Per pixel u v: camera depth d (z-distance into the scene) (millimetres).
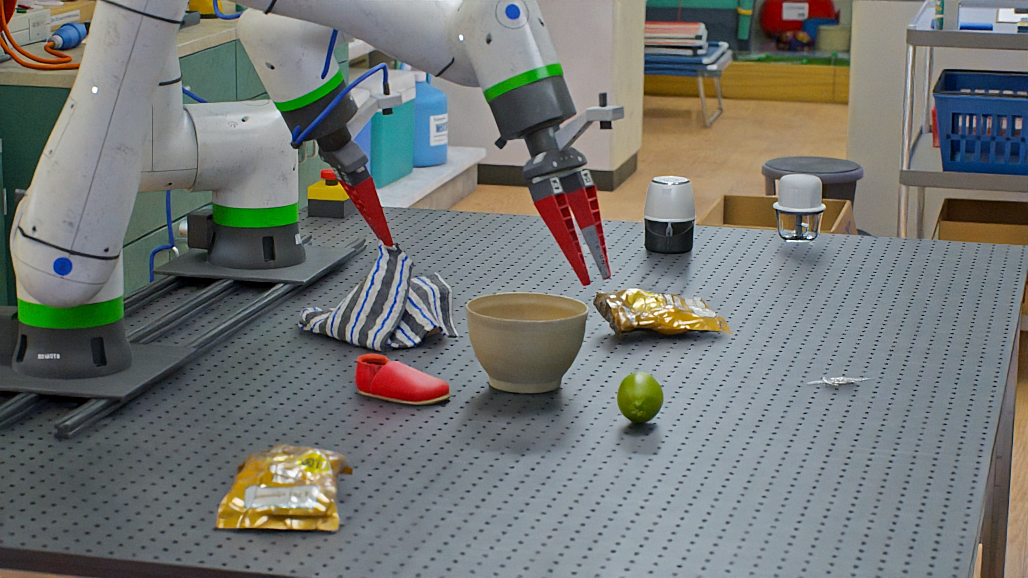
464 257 3812
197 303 3405
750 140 9363
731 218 6185
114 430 2822
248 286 3588
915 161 5978
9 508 2528
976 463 2729
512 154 8276
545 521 2505
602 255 2898
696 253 3863
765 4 11397
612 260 3802
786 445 2791
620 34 8145
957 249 3918
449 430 2837
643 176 8535
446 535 2456
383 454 2737
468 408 2933
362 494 2589
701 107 10228
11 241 2861
